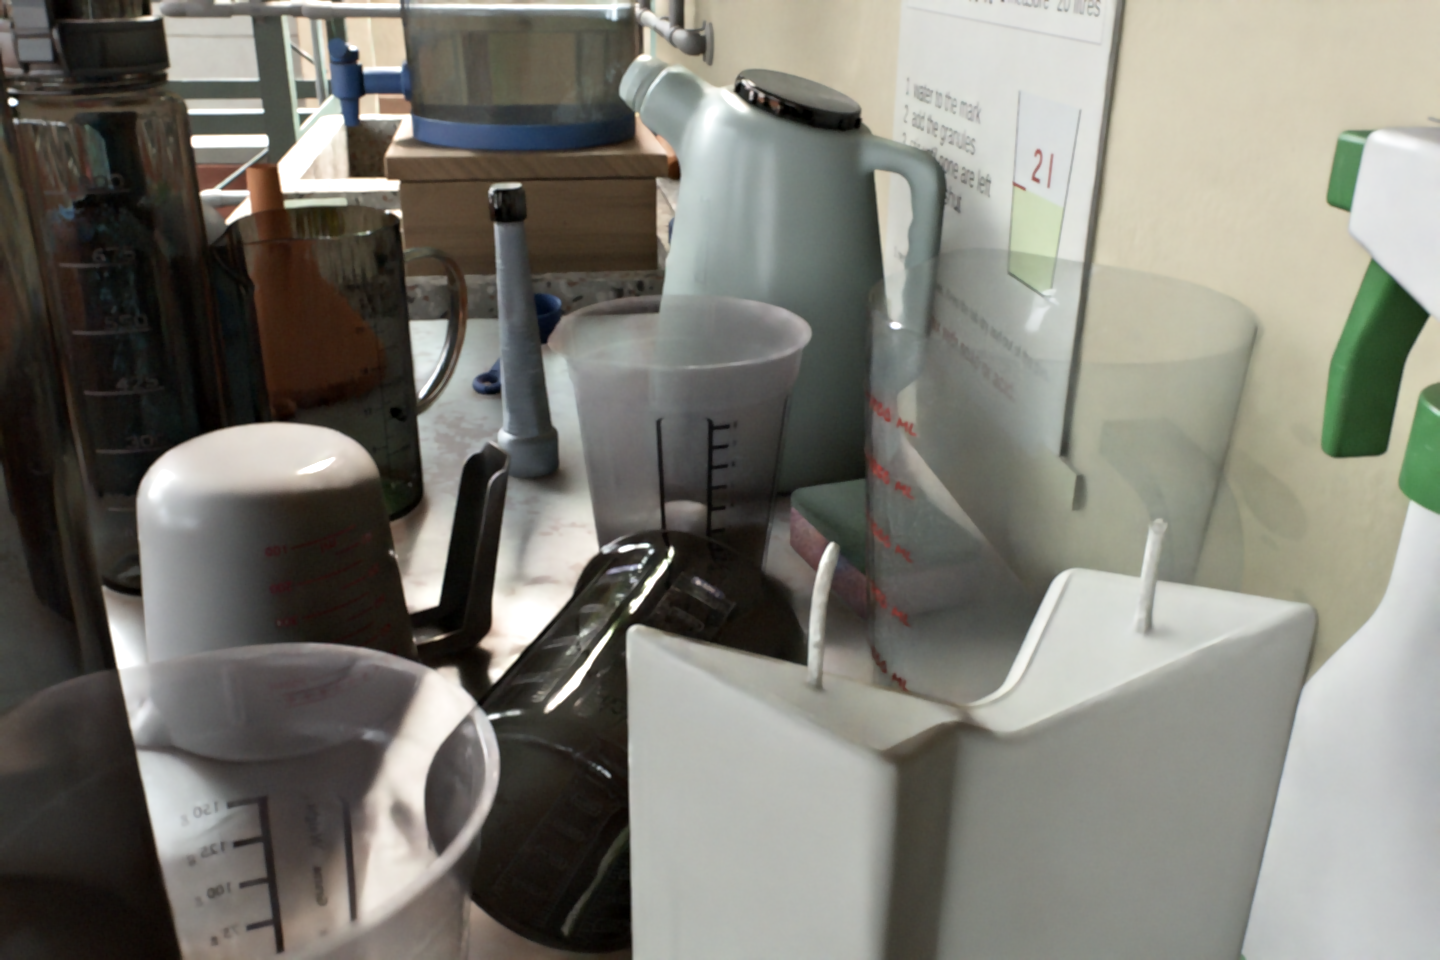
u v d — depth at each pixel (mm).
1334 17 390
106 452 581
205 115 2468
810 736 186
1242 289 448
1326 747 258
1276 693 219
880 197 879
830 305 709
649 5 2005
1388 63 368
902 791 187
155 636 499
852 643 590
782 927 202
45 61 512
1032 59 605
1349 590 398
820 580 195
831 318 711
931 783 199
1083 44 551
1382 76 370
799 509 660
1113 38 526
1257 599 220
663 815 207
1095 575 237
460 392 900
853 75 930
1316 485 412
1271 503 437
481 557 567
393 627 526
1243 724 220
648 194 1159
